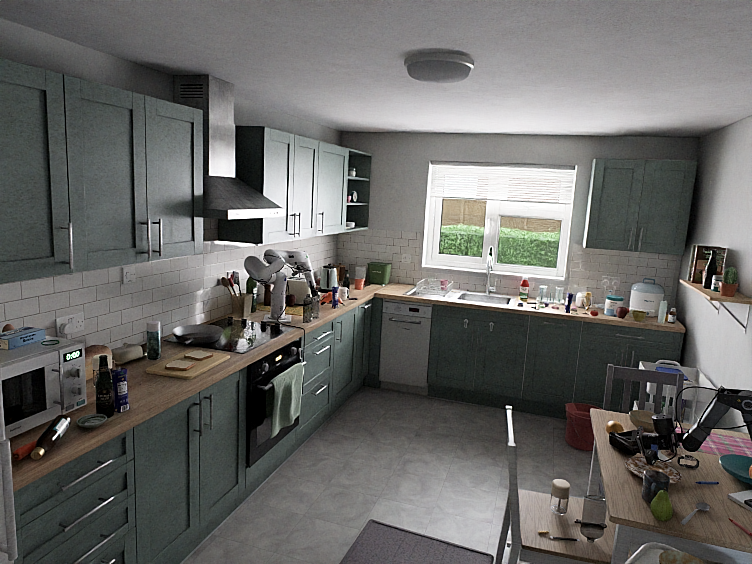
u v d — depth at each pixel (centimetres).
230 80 292.7
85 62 233.9
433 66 216.1
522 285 474.5
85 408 201.7
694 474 210.3
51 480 169.2
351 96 322.6
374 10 167.5
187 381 234.4
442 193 498.4
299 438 365.2
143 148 227.2
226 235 338.1
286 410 303.0
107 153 210.3
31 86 176.6
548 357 427.8
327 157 413.2
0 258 173.3
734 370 298.3
